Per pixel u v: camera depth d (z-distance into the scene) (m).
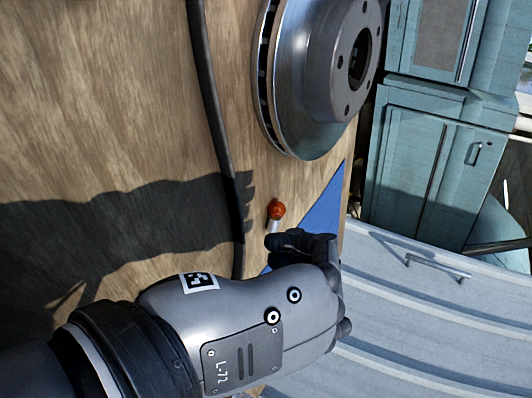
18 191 0.102
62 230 0.126
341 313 0.157
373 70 0.451
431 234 2.019
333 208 0.656
